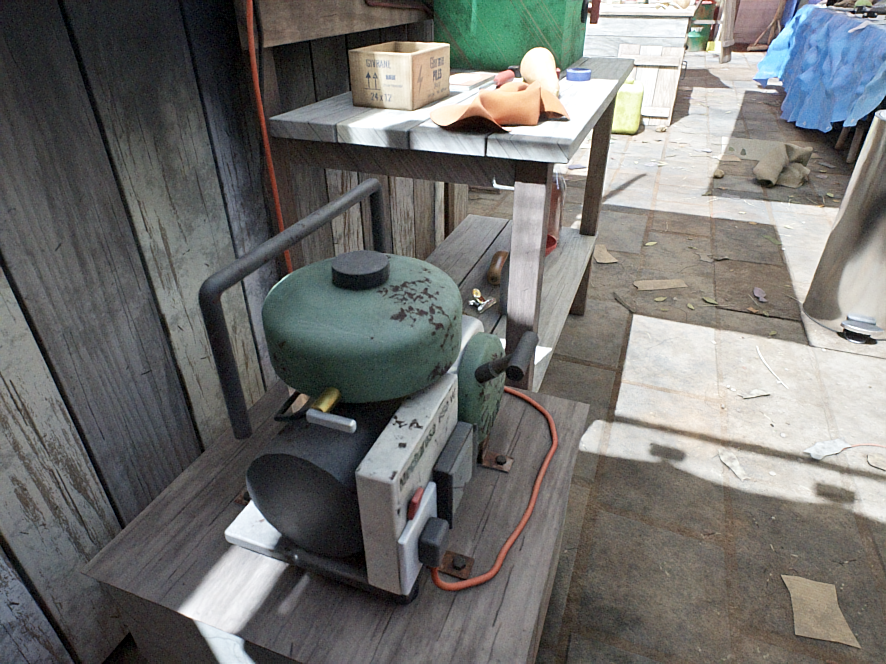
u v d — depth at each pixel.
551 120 0.927
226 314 1.060
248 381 1.160
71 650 0.886
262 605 0.641
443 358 0.609
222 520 0.740
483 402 0.712
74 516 0.835
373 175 1.504
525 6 1.308
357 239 1.485
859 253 1.750
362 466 0.527
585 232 1.815
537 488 0.776
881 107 4.667
